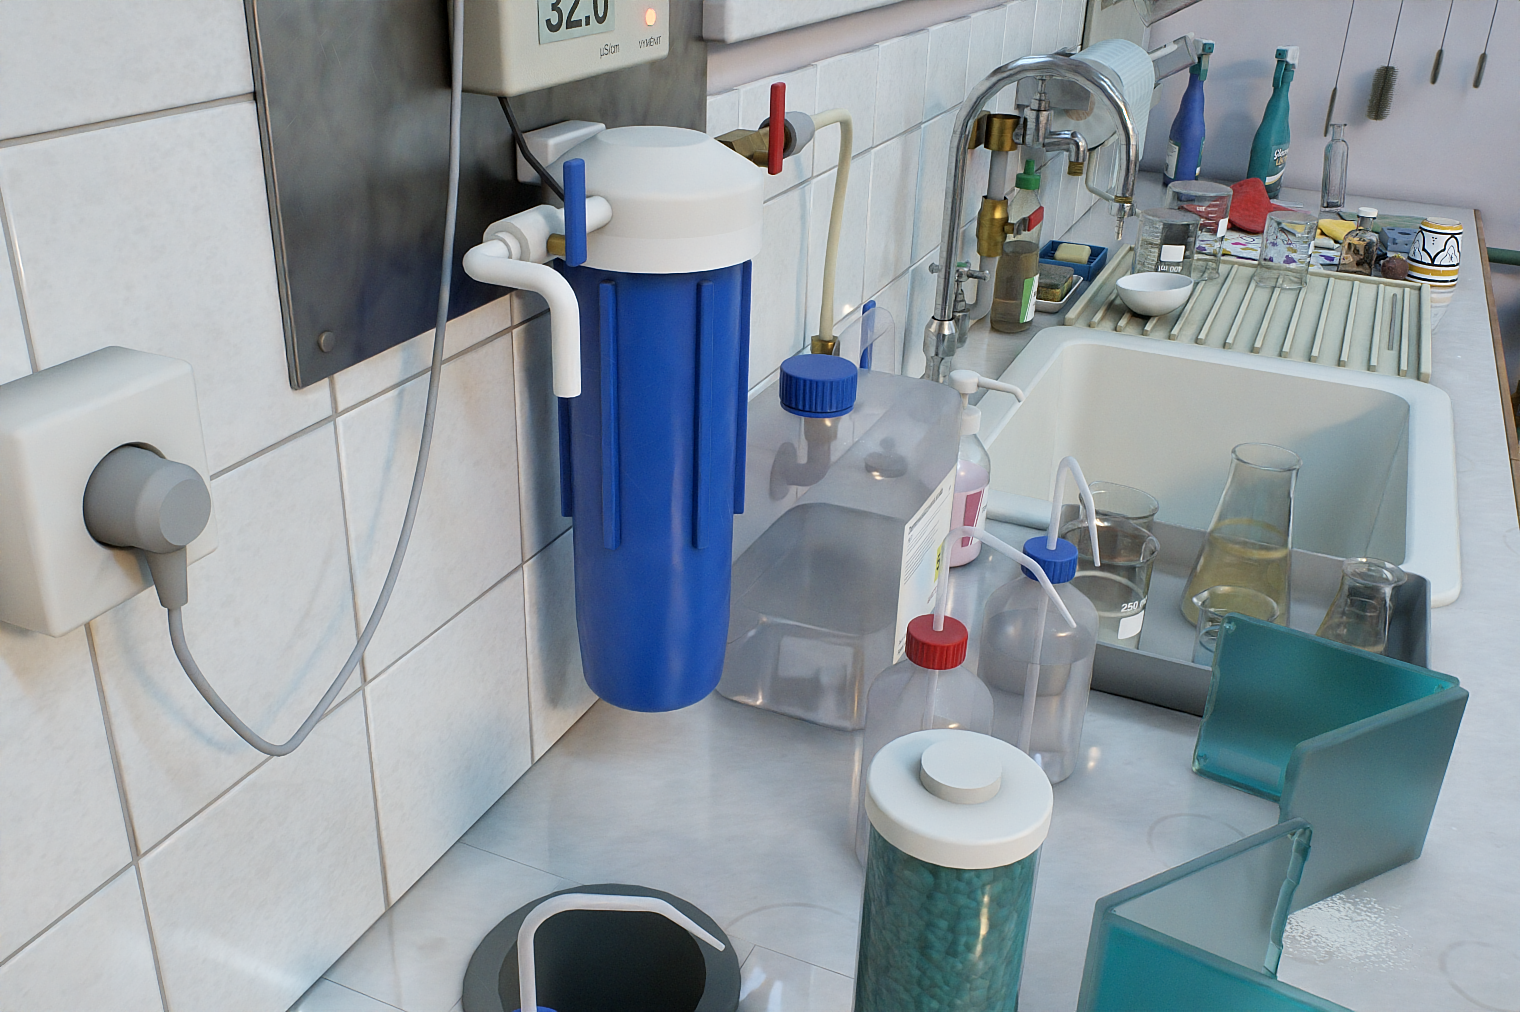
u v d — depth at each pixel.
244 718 0.638
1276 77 2.454
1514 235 2.523
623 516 0.776
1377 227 2.331
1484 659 1.078
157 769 0.592
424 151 0.665
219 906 0.648
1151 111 2.698
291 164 0.584
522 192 0.751
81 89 0.489
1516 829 0.887
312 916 0.719
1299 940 0.789
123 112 0.508
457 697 0.806
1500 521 1.309
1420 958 0.779
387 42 0.625
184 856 0.619
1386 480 1.612
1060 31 1.922
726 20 0.899
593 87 0.797
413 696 0.764
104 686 0.557
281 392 0.616
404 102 0.644
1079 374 1.747
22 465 0.450
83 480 0.473
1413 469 1.390
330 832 0.718
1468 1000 0.751
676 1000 0.797
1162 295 1.766
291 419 0.626
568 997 0.808
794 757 0.932
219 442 0.587
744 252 0.725
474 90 0.667
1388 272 2.043
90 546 0.481
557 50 0.689
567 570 0.901
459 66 0.638
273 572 0.636
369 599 0.708
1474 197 2.526
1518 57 2.415
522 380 0.802
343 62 0.601
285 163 0.581
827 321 1.157
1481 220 2.450
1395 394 1.601
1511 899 0.827
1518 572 1.215
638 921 0.793
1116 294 1.898
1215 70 2.623
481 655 0.822
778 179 1.095
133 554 0.500
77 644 0.539
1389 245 2.222
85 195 0.500
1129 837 0.867
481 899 0.798
